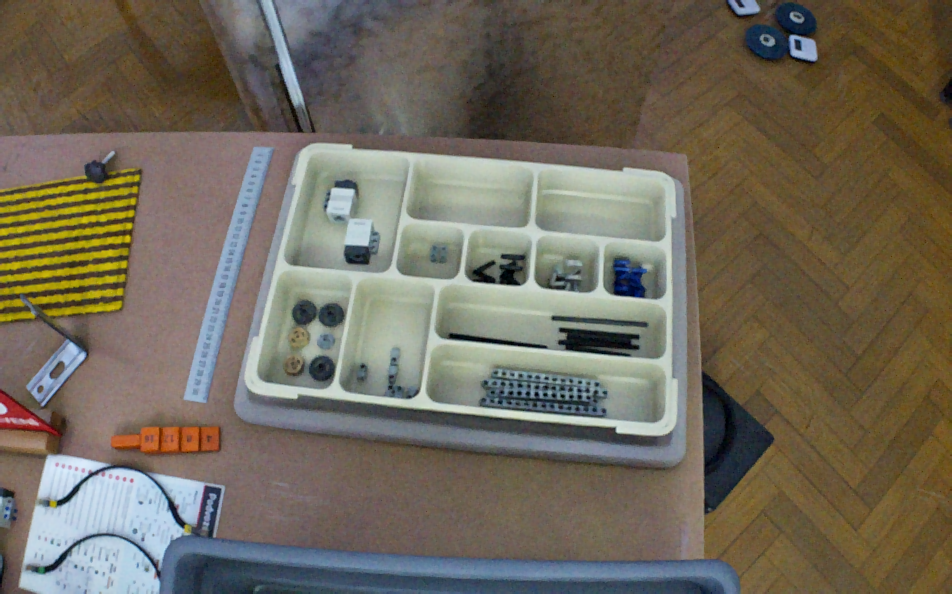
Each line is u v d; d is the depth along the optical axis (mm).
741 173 1641
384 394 670
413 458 665
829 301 1500
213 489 654
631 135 1290
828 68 1786
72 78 1834
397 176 773
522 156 802
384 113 1007
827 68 1786
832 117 1714
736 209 1600
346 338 662
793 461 1358
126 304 737
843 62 1797
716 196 1615
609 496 646
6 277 751
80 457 667
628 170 731
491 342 693
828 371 1433
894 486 1324
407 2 833
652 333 694
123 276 747
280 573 531
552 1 913
